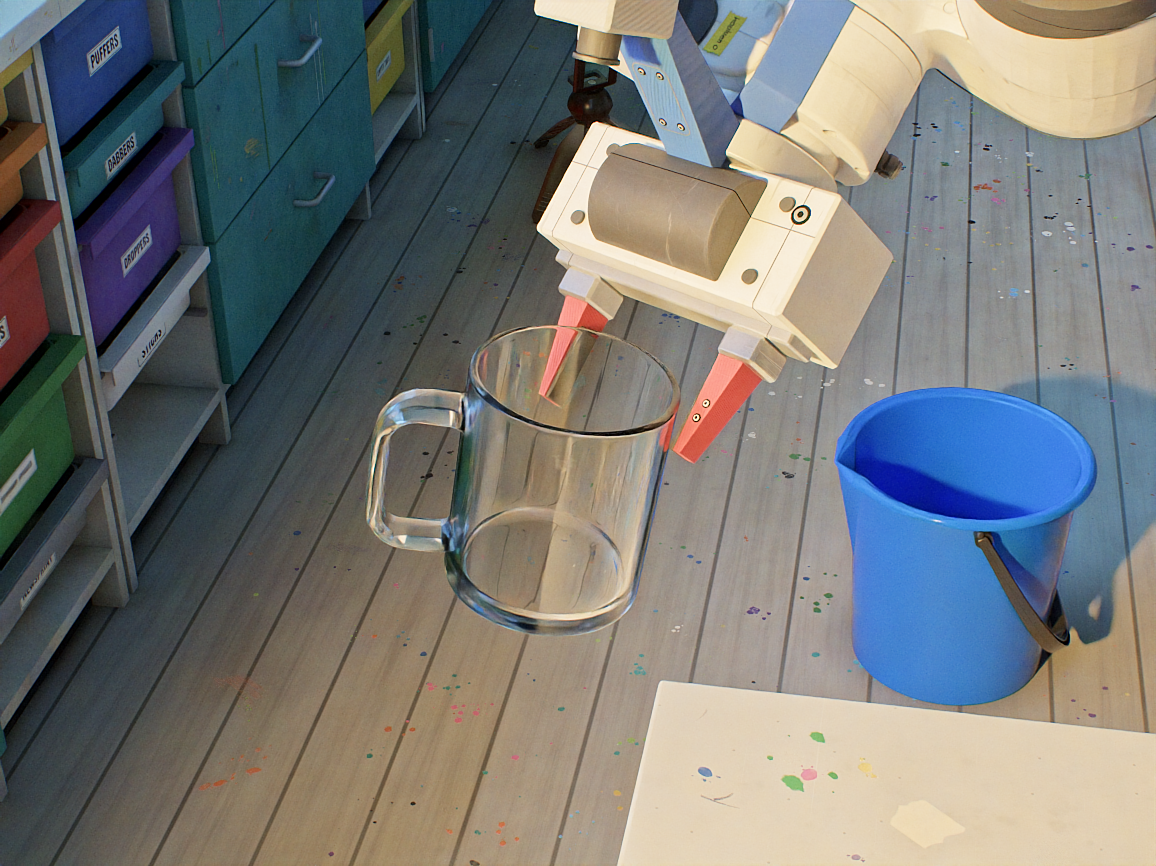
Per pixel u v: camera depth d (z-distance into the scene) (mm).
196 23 2246
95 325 2102
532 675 2109
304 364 2707
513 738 2020
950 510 2177
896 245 2994
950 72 751
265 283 2572
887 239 3013
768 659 2125
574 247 741
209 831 1909
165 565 2298
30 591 1994
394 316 2824
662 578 2258
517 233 3054
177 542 2339
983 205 3112
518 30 3846
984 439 2121
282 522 2371
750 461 2471
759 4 699
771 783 874
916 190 3166
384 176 3251
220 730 2040
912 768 881
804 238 676
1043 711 2042
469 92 3568
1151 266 2918
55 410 2017
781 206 685
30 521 2115
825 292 689
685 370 2674
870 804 861
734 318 702
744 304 681
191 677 2116
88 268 2069
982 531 1888
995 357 2689
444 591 2244
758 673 2105
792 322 679
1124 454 2469
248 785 1966
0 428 1859
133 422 2413
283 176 2608
